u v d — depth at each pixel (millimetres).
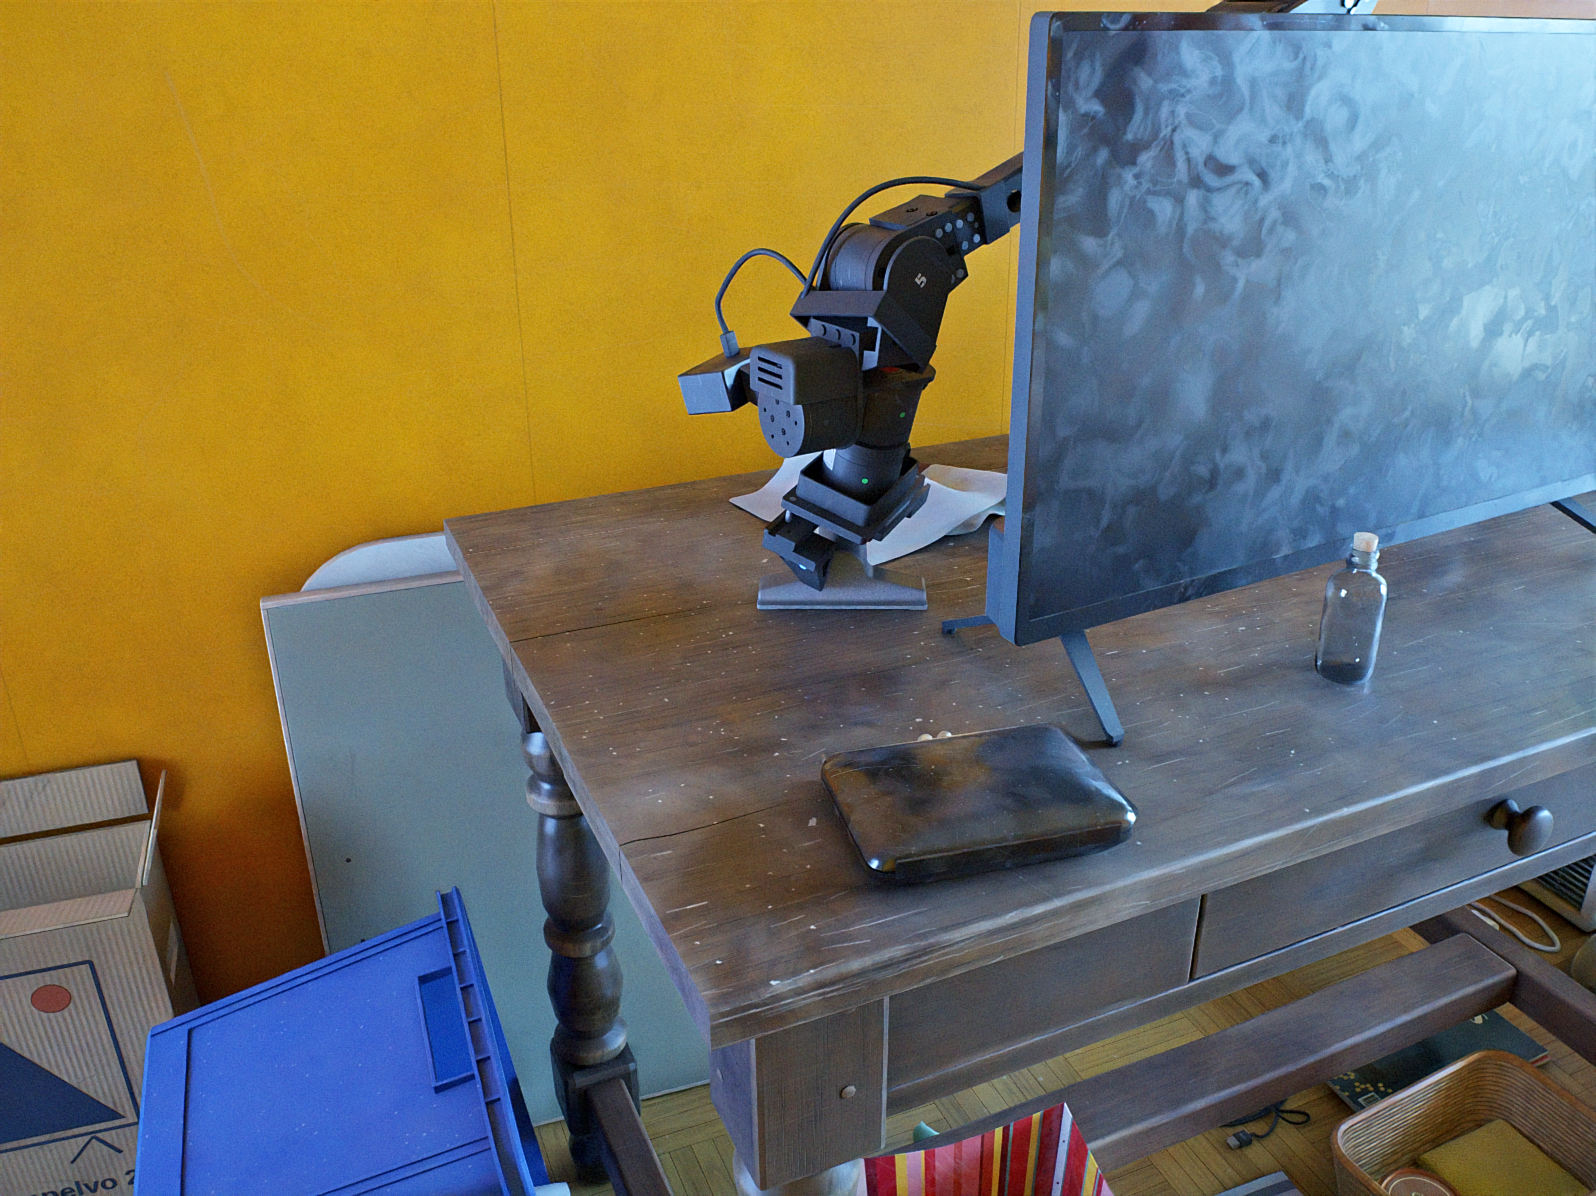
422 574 1332
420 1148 1000
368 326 1246
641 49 1232
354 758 1334
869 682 899
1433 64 832
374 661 1315
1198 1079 1375
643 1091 1552
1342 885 853
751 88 1279
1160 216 770
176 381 1207
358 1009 1151
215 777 1365
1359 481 943
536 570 1083
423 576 1325
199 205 1157
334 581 1306
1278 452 891
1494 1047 1589
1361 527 963
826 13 1275
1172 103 745
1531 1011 1506
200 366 1209
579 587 1050
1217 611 997
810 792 775
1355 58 799
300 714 1304
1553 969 1507
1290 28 765
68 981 1243
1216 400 845
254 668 1335
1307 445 902
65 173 1112
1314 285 851
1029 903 677
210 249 1174
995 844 684
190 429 1227
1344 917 868
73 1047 1270
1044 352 764
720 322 1002
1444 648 935
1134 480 836
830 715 859
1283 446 891
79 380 1178
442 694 1346
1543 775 822
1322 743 818
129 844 1339
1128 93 729
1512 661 915
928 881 688
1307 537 937
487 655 1351
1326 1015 1456
